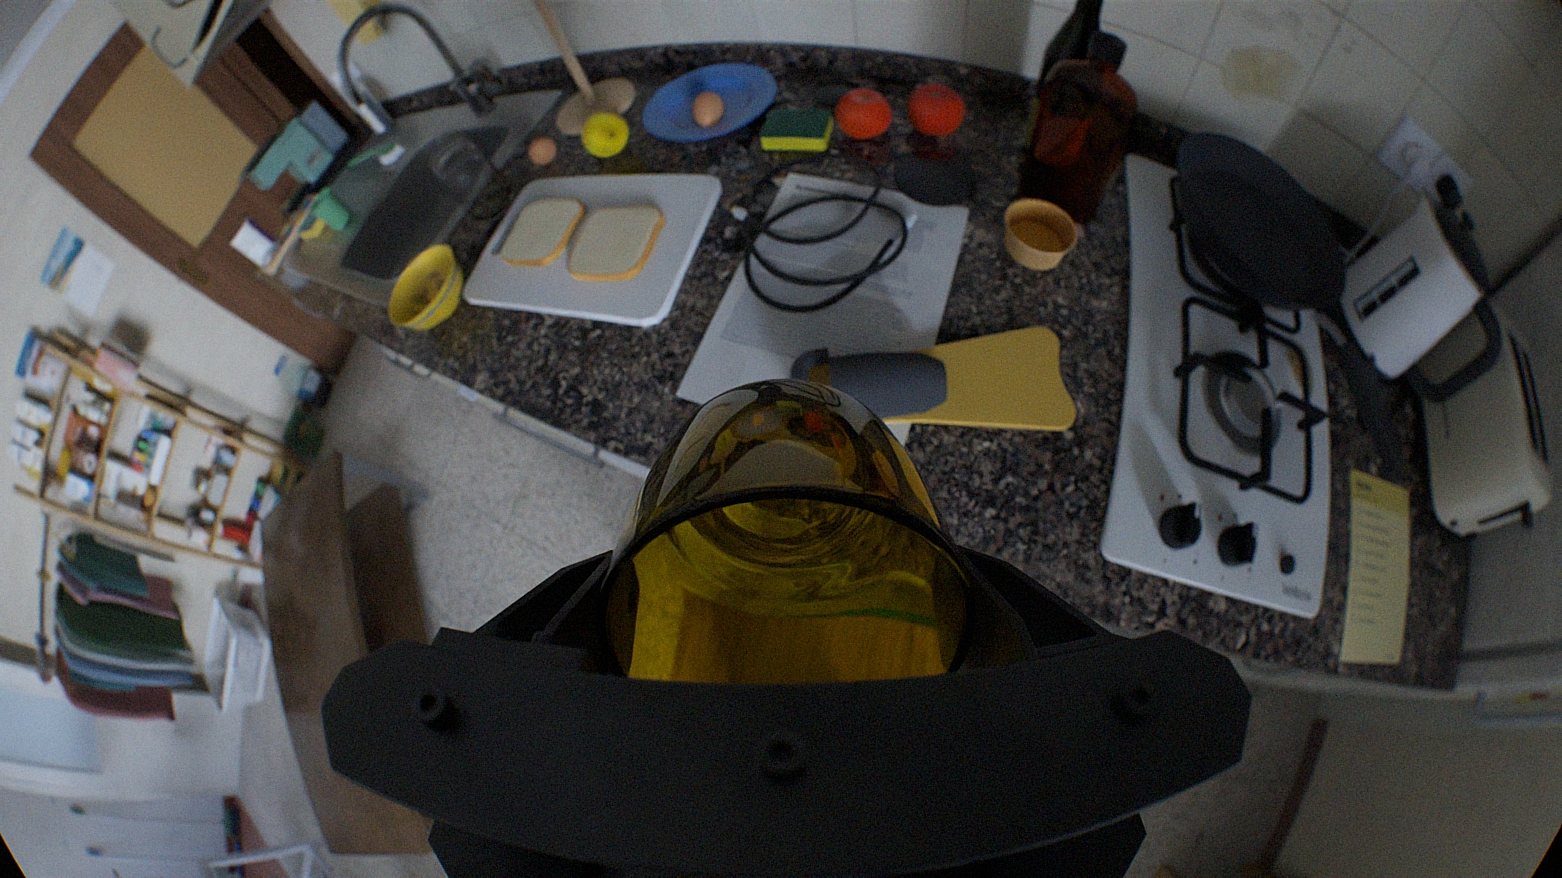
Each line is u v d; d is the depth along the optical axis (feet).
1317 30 0.654
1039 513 1.190
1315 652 0.816
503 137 2.461
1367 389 0.754
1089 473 1.198
